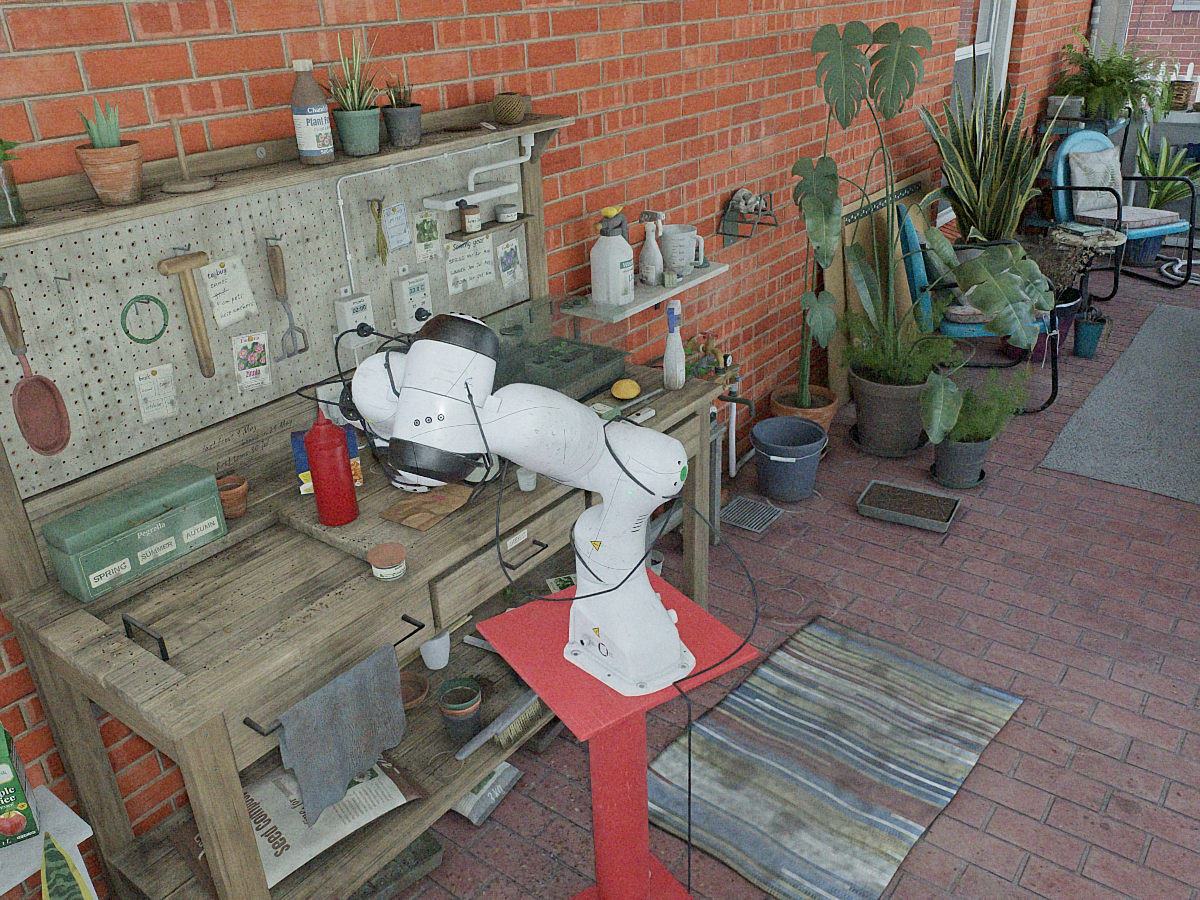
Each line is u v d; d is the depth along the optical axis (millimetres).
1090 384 4681
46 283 1692
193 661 1626
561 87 2674
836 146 4119
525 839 2346
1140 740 2565
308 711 1605
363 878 1975
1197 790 2406
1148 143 6263
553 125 2448
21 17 1599
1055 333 4211
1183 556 3328
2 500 1708
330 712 1648
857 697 2744
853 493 3805
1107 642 2929
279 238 2038
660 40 2979
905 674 2821
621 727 1655
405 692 2469
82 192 1724
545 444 1237
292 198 2040
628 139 2967
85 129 1719
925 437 4172
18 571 1760
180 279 1863
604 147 2885
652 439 1420
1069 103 6219
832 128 4049
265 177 1872
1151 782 2432
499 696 2453
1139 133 6034
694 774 2502
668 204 3222
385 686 1741
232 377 2028
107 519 1737
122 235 1776
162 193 1764
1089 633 2971
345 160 2008
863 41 3318
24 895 1977
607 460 1426
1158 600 3109
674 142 3171
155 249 1832
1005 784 2443
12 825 1727
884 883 2184
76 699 1909
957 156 4559
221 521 1920
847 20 3926
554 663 1577
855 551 3430
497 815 2414
